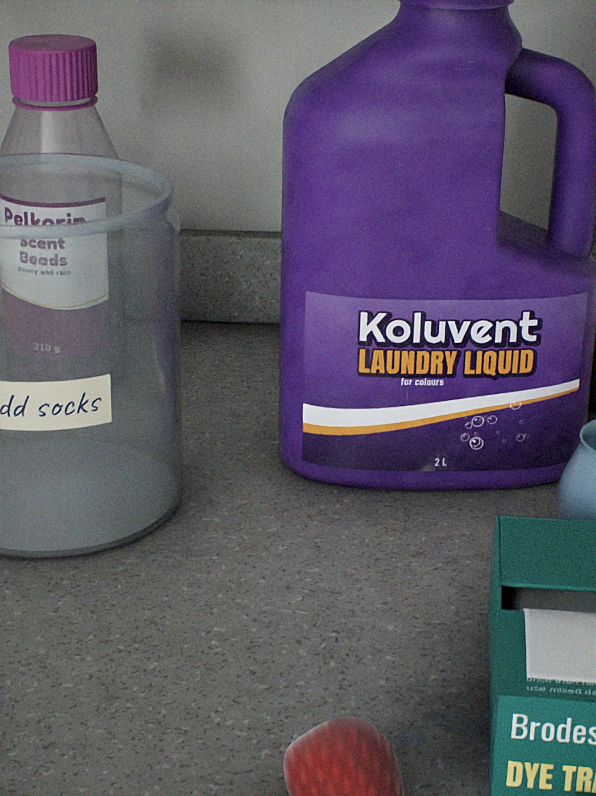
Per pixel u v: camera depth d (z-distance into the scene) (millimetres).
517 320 810
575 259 827
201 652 704
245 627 723
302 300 816
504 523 711
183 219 1064
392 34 782
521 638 624
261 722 657
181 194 1057
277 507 831
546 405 833
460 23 767
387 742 599
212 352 1025
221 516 821
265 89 1027
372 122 769
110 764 630
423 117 768
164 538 798
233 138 1041
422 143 771
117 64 1024
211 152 1045
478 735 651
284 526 812
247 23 1011
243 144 1042
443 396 824
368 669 694
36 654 700
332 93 778
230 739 646
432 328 809
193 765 630
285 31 1012
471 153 773
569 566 677
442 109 769
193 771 626
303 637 717
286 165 802
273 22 1010
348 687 681
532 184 1047
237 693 676
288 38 1014
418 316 806
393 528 812
